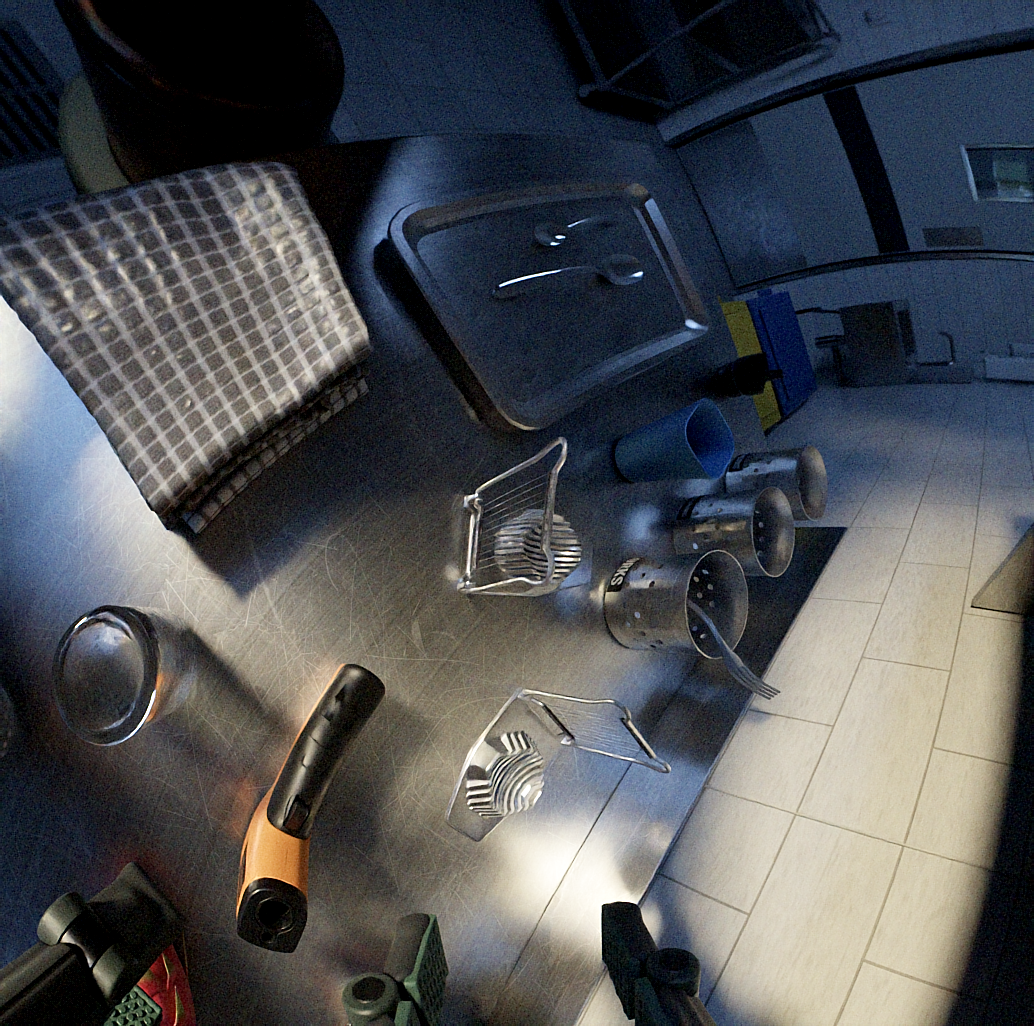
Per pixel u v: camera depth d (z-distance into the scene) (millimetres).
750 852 371
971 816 323
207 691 118
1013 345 949
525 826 358
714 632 379
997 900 281
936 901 297
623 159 140
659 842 397
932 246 855
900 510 609
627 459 323
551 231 159
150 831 86
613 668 411
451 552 241
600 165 133
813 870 344
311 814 167
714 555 361
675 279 285
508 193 101
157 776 91
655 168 171
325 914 204
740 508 381
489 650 291
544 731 352
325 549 165
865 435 864
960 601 457
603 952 138
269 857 132
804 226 955
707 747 443
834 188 722
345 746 184
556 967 355
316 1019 189
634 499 370
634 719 455
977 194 520
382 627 215
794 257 1126
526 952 373
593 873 401
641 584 350
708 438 330
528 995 346
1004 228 621
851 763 387
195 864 116
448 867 294
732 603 411
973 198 546
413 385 165
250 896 113
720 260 1205
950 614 450
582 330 245
